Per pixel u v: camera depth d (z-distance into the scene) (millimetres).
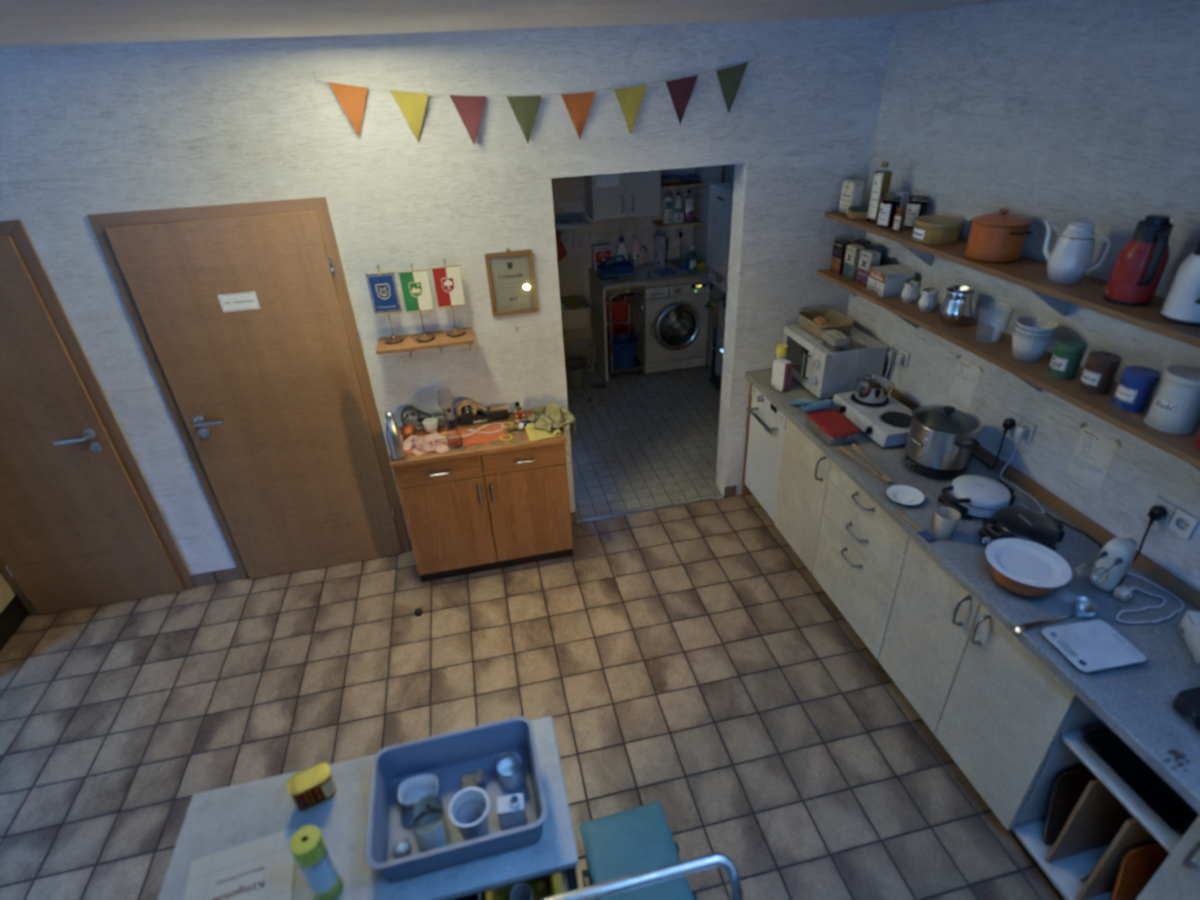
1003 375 2709
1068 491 2482
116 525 3383
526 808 1627
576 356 6319
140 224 2764
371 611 3465
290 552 3692
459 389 3469
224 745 2794
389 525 3749
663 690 2947
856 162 3339
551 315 3380
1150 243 1905
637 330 6051
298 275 2984
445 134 2865
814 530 3327
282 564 3719
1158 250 1857
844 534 3040
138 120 2601
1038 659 2009
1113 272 2004
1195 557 2060
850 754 2637
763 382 3664
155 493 3380
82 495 3266
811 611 3333
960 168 2775
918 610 2569
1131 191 2090
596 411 5398
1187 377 1850
